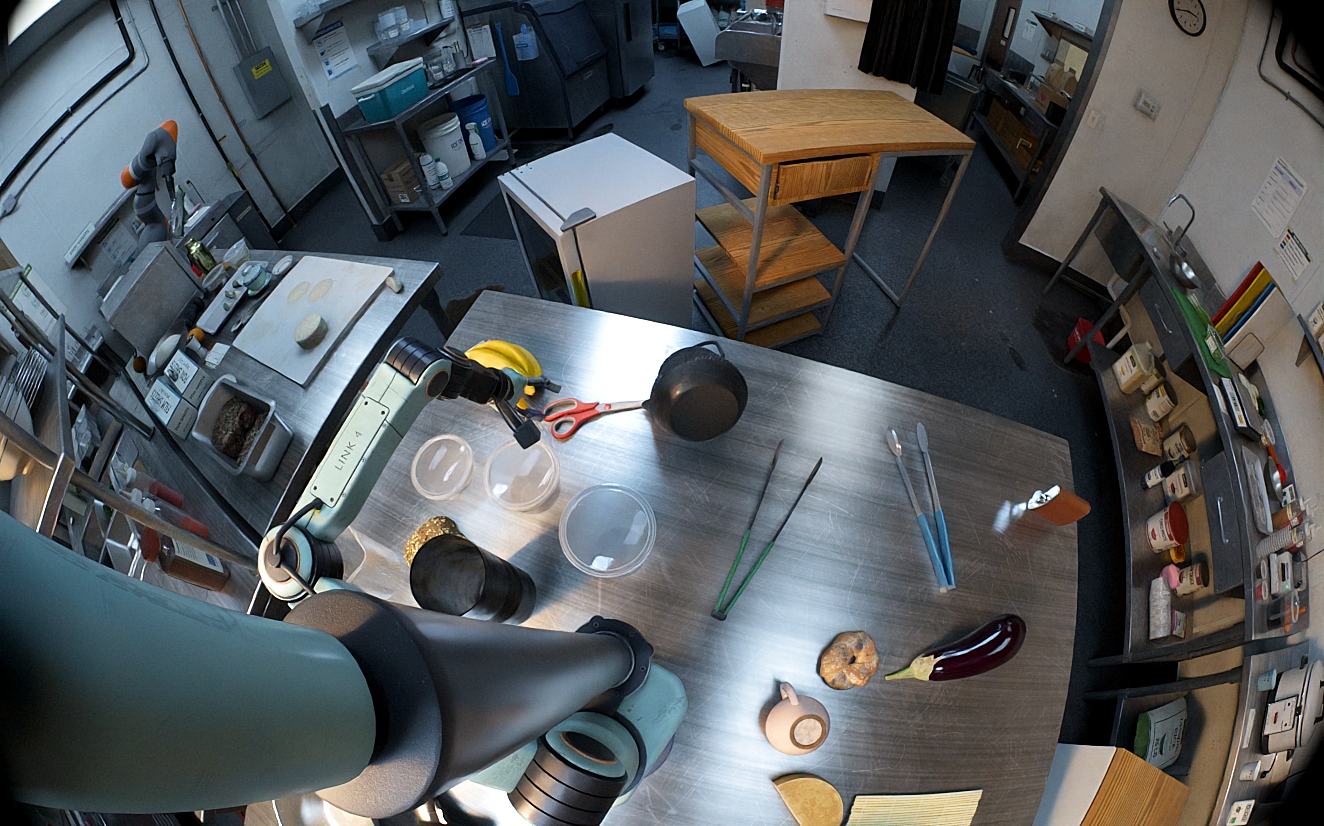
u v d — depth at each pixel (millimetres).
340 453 316
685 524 652
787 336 1832
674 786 449
